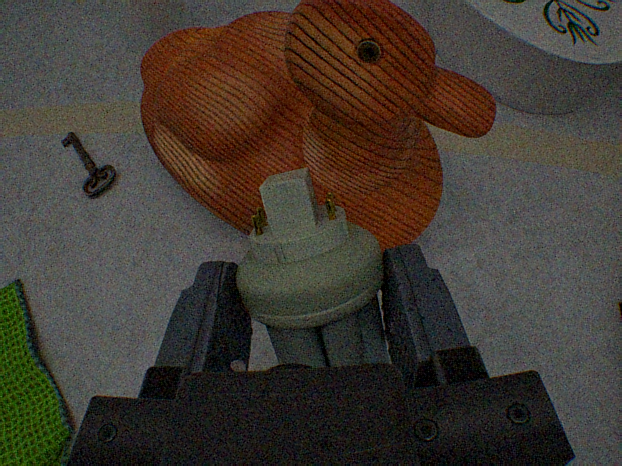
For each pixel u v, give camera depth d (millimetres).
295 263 100
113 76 316
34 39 352
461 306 232
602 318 224
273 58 197
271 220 106
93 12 360
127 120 294
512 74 260
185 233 256
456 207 258
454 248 247
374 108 140
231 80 190
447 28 282
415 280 97
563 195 259
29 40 353
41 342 229
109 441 60
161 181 271
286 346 110
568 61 223
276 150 193
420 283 96
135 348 228
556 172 267
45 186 275
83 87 313
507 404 59
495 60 260
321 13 117
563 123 285
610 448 191
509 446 52
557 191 261
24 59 340
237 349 112
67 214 264
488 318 229
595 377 209
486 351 221
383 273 113
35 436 190
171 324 94
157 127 215
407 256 106
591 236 246
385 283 120
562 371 213
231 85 188
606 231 247
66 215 264
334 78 135
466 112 134
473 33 256
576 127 283
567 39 226
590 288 232
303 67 134
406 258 105
